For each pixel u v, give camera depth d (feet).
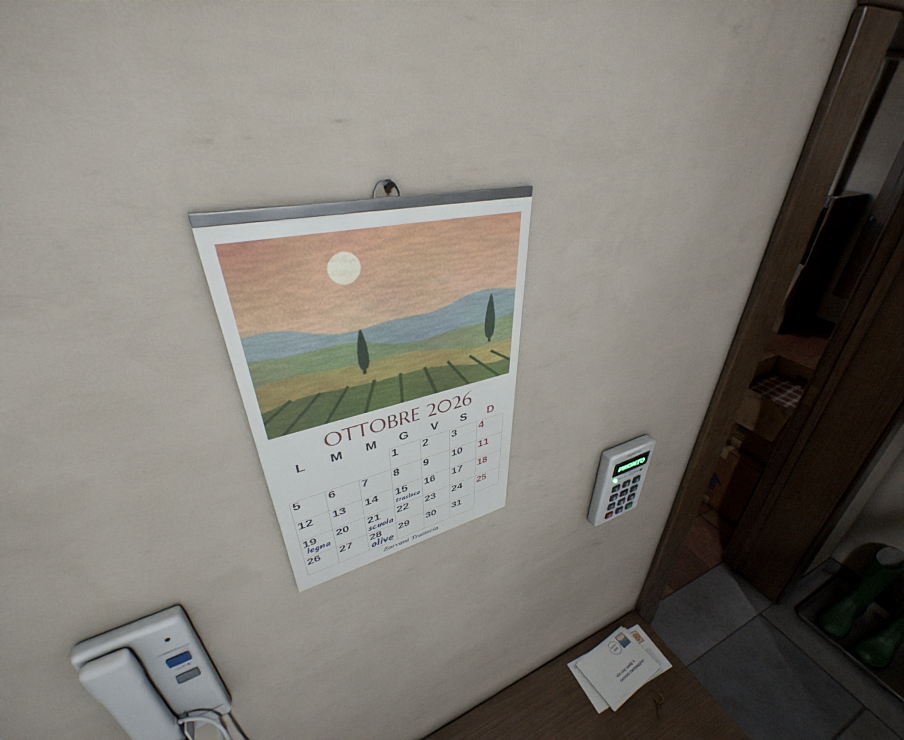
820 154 2.019
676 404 2.570
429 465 1.824
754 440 7.435
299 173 1.132
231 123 1.021
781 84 1.775
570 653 3.536
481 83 1.237
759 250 2.239
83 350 1.093
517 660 3.218
